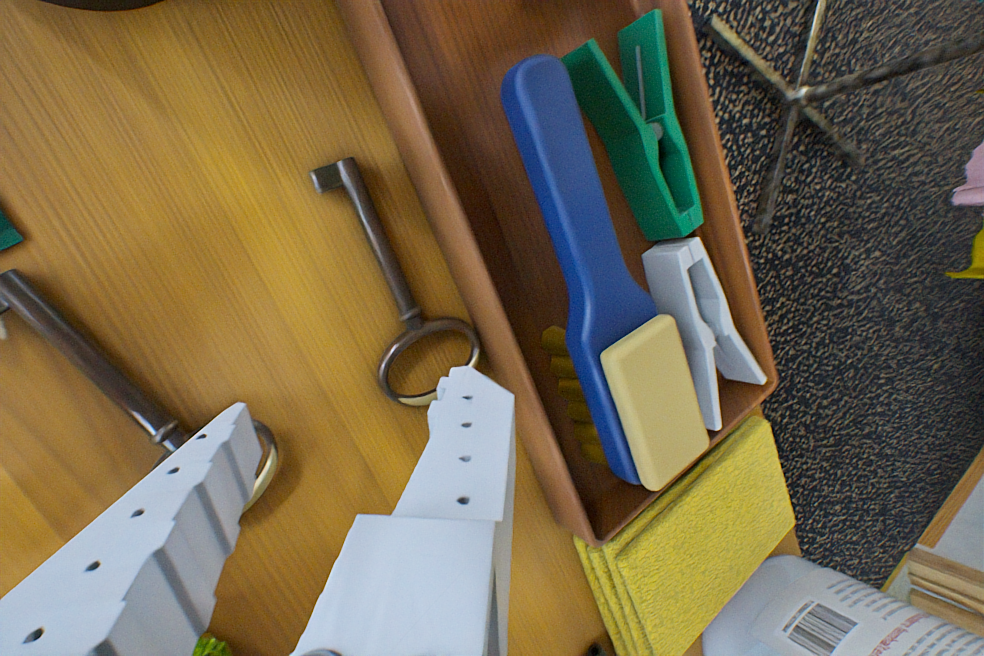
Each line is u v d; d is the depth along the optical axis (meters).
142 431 0.126
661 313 0.201
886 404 1.984
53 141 0.114
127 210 0.122
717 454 0.213
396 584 0.053
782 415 1.649
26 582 0.069
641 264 0.198
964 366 2.316
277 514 0.143
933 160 2.023
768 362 0.215
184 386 0.130
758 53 1.458
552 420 0.183
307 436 0.146
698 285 0.199
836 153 1.688
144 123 0.122
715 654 0.230
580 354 0.158
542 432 0.161
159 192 0.124
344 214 0.146
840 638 0.202
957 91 2.080
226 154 0.131
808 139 1.606
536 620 0.191
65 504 0.120
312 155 0.141
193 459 0.092
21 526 0.116
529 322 0.175
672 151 0.182
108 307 0.121
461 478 0.080
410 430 0.161
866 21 1.716
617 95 0.164
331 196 0.144
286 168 0.138
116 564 0.071
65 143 0.115
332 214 0.144
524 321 0.174
